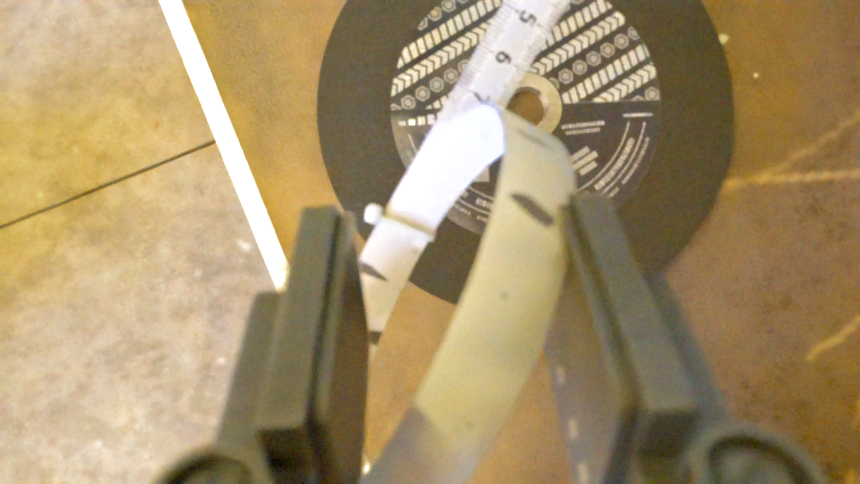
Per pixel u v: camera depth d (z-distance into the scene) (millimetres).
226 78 312
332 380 69
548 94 308
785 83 319
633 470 67
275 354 70
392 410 307
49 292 1200
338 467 70
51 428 1189
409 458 83
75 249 1204
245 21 313
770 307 314
